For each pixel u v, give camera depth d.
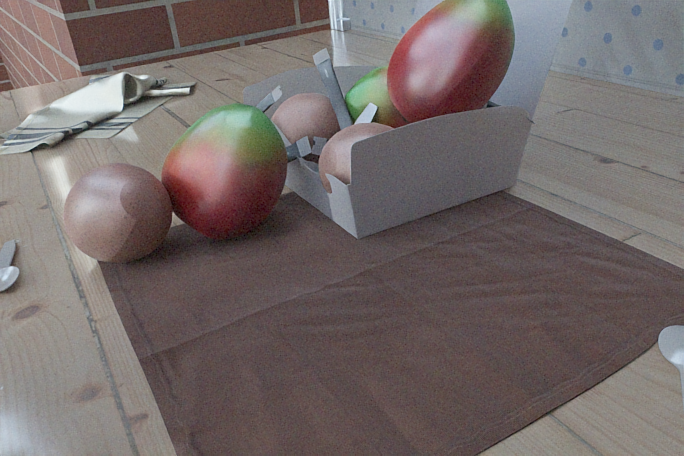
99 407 0.268
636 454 0.220
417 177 0.374
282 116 0.436
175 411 0.259
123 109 0.698
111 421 0.260
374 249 0.364
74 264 0.386
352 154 0.338
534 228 0.368
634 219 0.369
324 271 0.347
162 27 0.971
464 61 0.344
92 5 0.909
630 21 0.579
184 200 0.366
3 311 0.345
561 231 0.362
